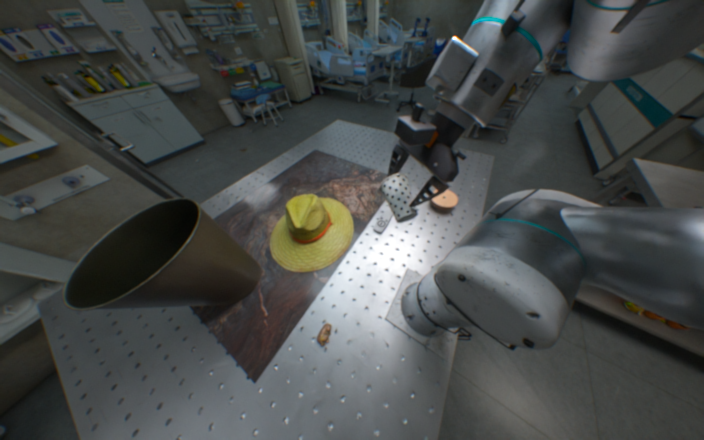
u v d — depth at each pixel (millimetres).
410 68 3383
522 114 3377
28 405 1005
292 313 514
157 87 2314
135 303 304
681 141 1621
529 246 166
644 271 138
